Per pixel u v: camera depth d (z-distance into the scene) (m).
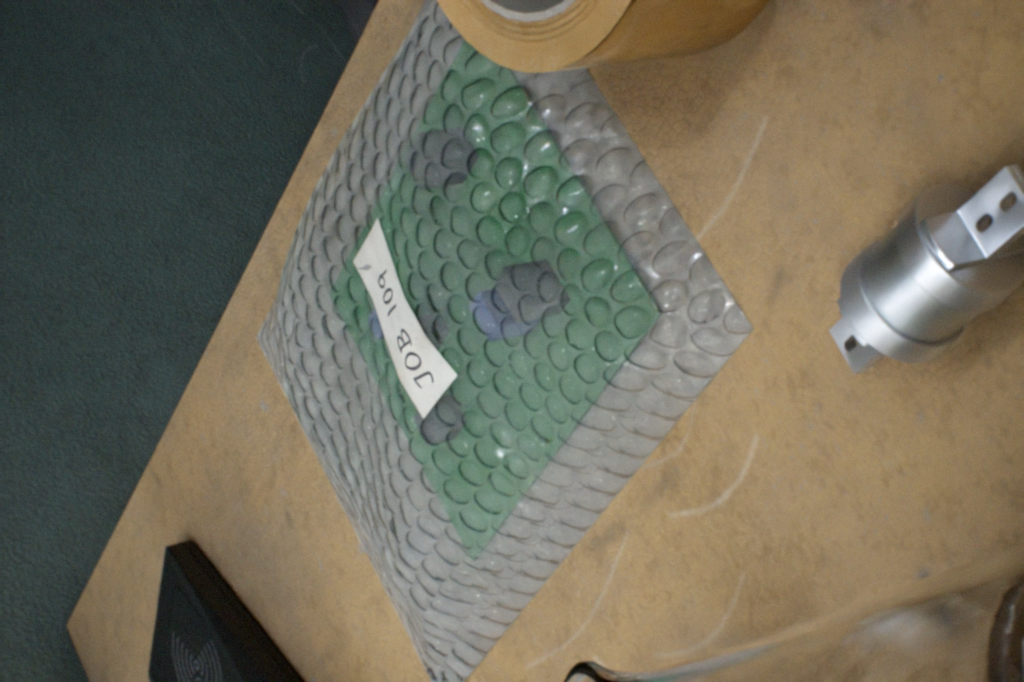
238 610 0.752
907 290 0.409
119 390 1.012
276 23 1.228
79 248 1.056
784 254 0.477
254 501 0.735
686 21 0.454
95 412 0.997
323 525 0.694
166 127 1.136
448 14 0.493
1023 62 0.409
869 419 0.463
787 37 0.463
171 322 1.052
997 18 0.412
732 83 0.481
